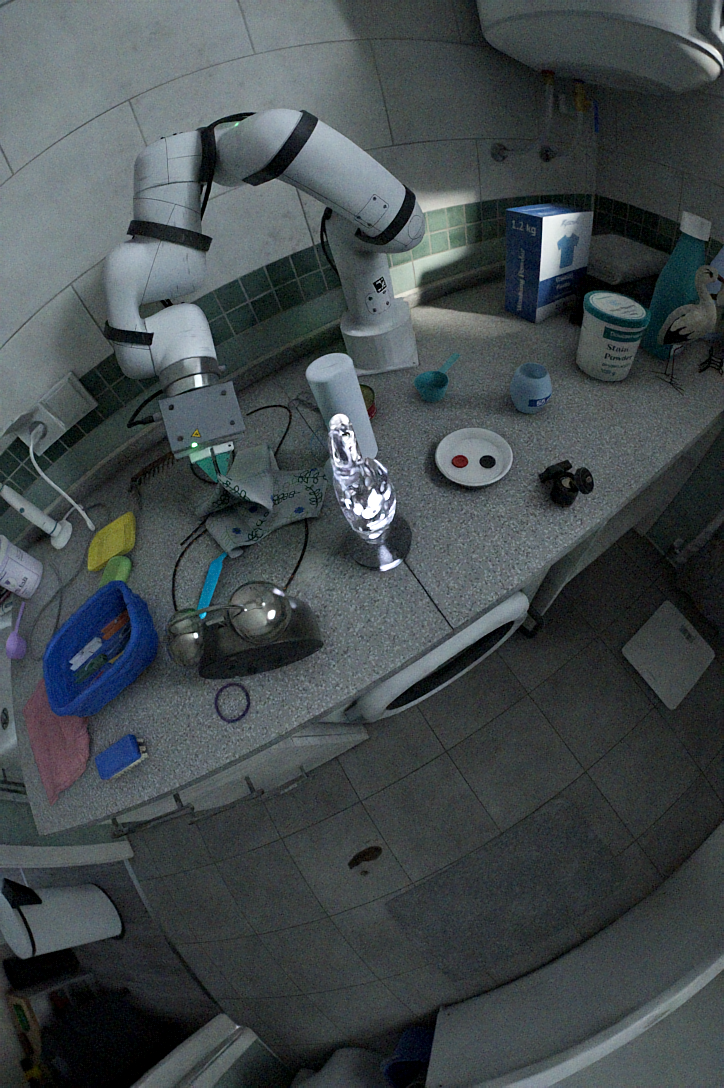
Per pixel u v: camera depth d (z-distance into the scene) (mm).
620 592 1182
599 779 885
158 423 597
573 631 1149
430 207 547
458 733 1052
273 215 441
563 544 376
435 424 499
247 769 495
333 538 429
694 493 952
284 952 678
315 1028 427
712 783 755
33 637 433
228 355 592
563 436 453
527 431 467
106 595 391
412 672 565
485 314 647
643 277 574
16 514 504
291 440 534
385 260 453
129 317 285
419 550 402
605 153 500
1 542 420
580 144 495
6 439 408
